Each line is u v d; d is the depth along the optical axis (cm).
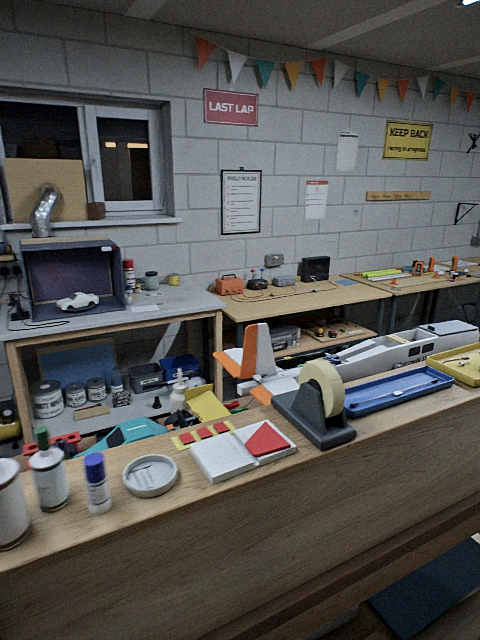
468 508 91.1
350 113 313.5
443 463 83.8
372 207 353.0
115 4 210.6
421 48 276.8
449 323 132.0
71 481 55.3
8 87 216.2
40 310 225.2
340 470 68.2
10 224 228.0
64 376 259.2
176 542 55.9
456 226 412.3
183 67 248.5
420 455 78.6
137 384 267.7
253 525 62.3
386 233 370.2
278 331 280.0
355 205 343.6
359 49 281.1
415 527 85.7
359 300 289.4
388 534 82.4
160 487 52.7
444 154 373.0
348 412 70.2
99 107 247.6
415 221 382.7
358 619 136.0
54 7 211.1
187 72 250.5
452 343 125.4
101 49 226.3
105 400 262.8
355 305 380.3
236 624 66.9
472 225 423.5
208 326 305.7
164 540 54.8
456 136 373.2
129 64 234.8
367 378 84.3
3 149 233.9
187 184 272.1
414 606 138.5
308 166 310.8
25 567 44.1
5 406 239.9
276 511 63.8
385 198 353.6
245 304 273.8
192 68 251.1
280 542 66.7
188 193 274.3
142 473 56.2
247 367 96.1
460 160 385.2
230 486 54.9
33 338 203.4
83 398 255.5
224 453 59.4
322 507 69.1
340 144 317.3
